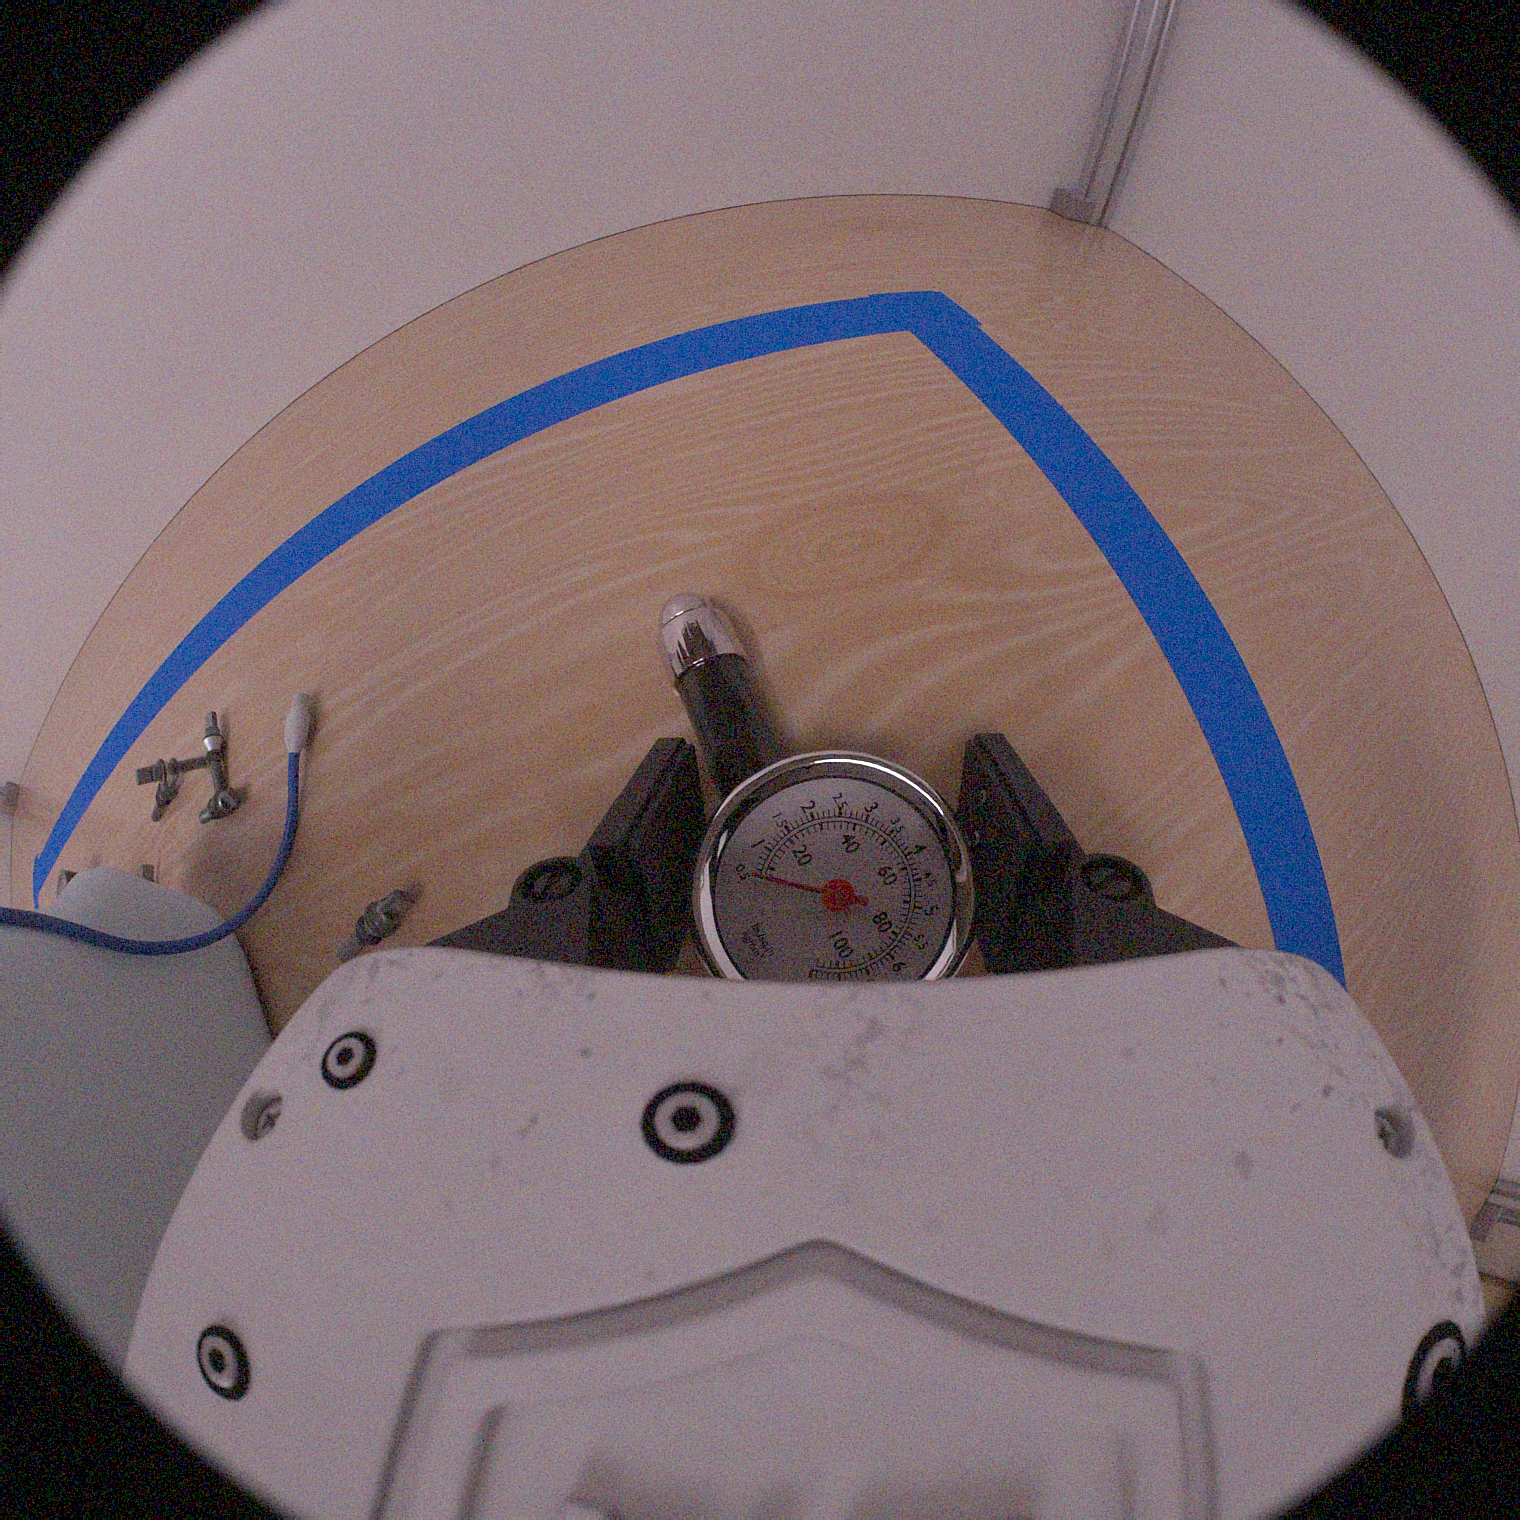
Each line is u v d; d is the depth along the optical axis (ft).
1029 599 0.444
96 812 0.426
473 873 0.394
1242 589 0.448
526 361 0.583
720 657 0.371
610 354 0.569
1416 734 0.390
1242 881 0.366
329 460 0.570
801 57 0.372
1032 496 0.478
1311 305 0.436
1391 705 0.403
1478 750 0.370
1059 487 0.480
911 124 0.566
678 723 0.422
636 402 0.533
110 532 0.474
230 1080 0.242
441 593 0.470
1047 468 0.488
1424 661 0.421
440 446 0.540
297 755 0.409
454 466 0.524
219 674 0.471
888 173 0.714
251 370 0.520
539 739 0.423
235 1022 0.289
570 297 0.640
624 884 0.240
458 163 0.403
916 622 0.439
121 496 0.443
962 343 0.557
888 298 0.593
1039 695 0.419
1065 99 0.422
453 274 0.648
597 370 0.558
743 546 0.465
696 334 0.571
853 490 0.480
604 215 0.674
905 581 0.451
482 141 0.380
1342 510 0.499
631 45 0.277
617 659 0.439
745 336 0.565
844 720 0.418
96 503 0.380
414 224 0.483
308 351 0.591
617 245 0.707
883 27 0.287
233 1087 0.240
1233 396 0.563
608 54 0.285
